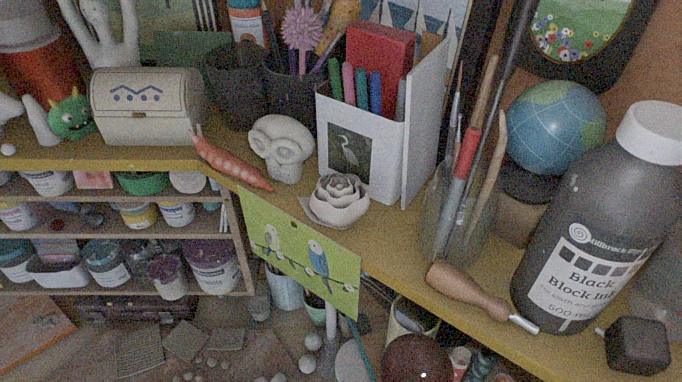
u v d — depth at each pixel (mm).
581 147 346
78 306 1006
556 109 343
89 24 615
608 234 283
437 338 686
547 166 363
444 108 483
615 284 317
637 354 325
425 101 421
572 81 396
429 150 486
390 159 440
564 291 335
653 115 262
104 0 551
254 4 560
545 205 409
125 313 1016
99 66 587
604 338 368
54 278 956
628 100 383
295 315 1071
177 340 1002
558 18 375
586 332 381
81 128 564
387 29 433
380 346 692
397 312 547
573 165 304
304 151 471
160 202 799
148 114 526
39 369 970
